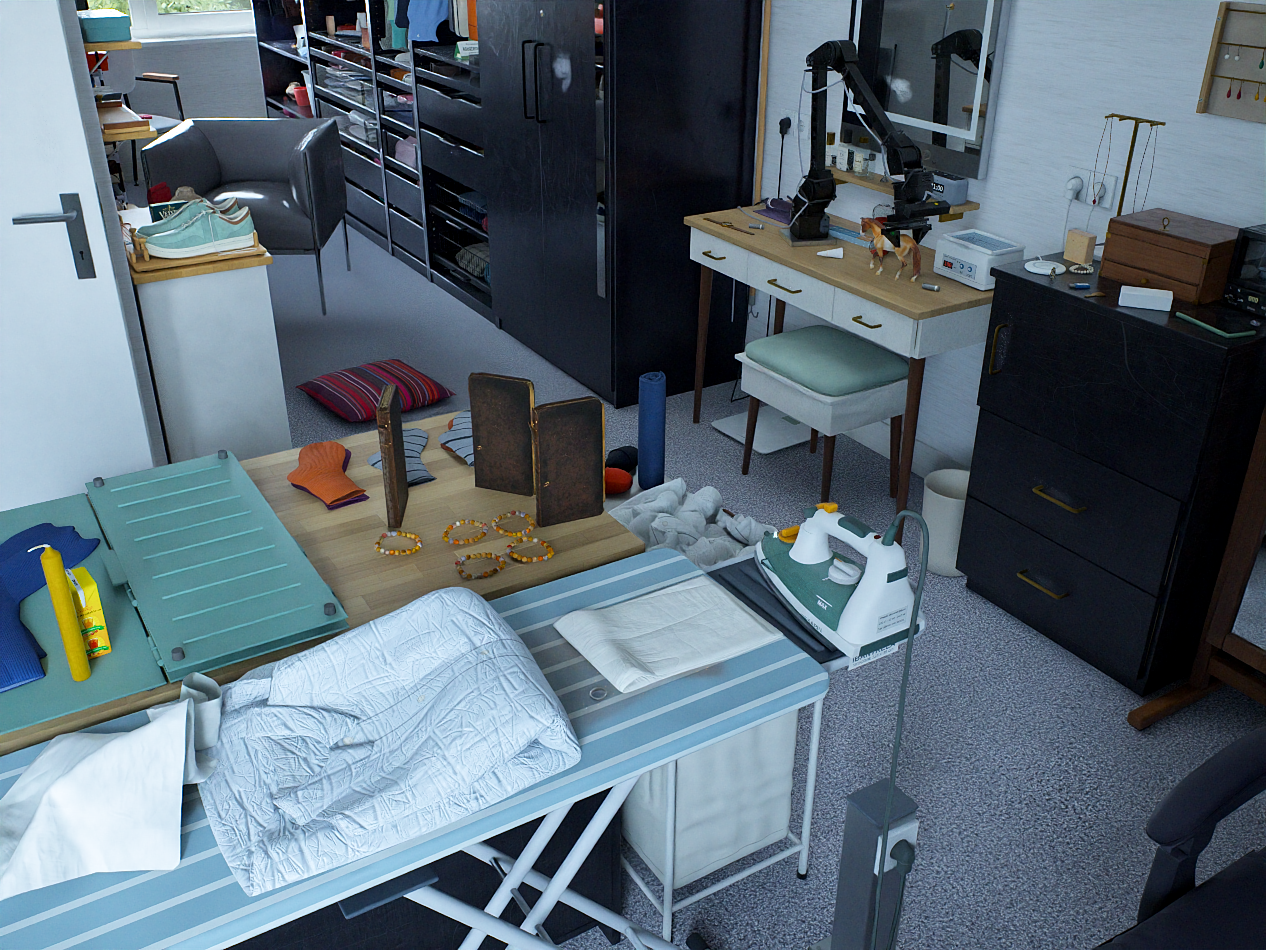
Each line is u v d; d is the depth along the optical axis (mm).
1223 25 2651
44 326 2849
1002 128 3269
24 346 2856
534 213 4483
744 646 1486
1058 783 2584
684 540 2055
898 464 3699
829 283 3341
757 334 4488
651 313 4256
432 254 5594
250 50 7473
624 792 1534
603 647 1459
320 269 5143
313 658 1374
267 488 1937
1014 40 3165
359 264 5904
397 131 5779
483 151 5221
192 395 3425
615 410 4340
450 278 5488
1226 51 2668
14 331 2834
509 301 4873
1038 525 2937
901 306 3114
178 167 5043
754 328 4496
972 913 2262
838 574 1545
